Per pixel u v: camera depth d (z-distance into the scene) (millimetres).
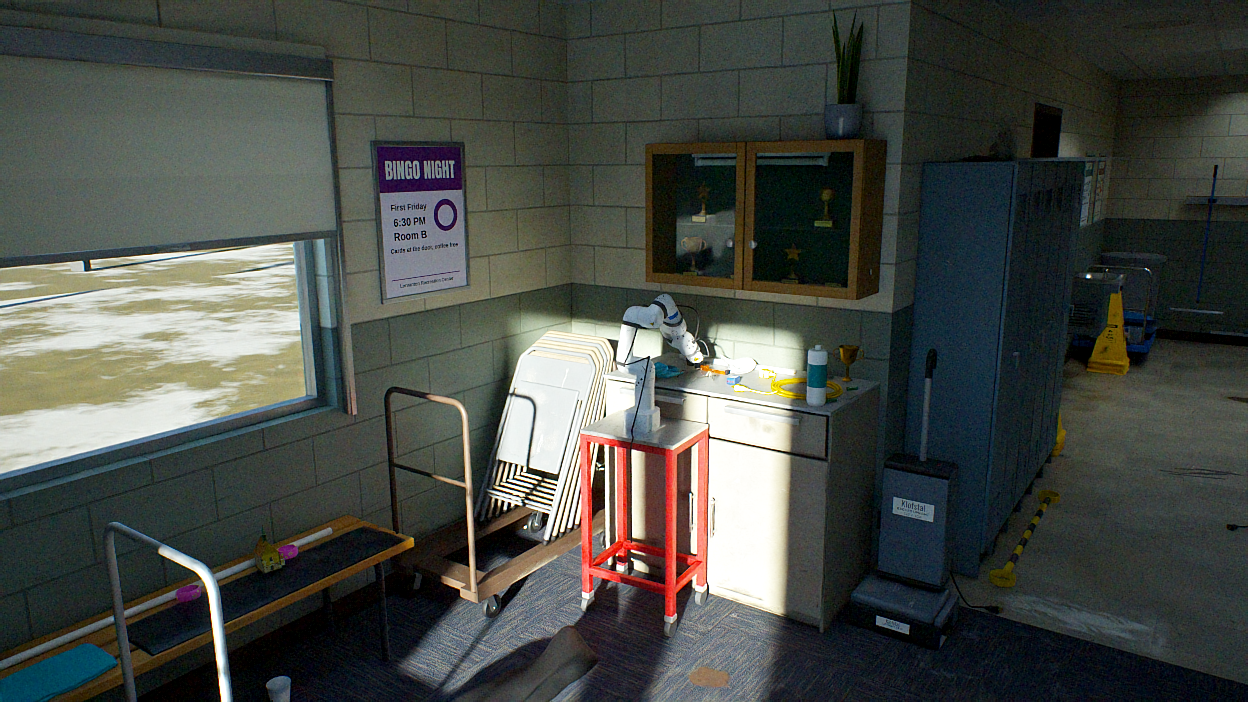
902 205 3528
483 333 4043
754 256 3875
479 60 3820
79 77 2497
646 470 3774
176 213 2768
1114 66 7396
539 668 2950
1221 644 3331
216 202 2872
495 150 3967
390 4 3397
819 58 3566
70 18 2462
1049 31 5304
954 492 3404
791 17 3603
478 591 3396
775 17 3643
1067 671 3165
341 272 3292
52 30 2395
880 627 3405
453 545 3852
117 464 2784
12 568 2537
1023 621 3508
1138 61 7021
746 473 3481
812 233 3697
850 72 3359
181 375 7835
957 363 3743
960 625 3482
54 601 2642
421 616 3584
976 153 4400
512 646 3357
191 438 3011
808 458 3318
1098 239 8783
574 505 3911
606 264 4388
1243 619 3510
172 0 2719
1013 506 4314
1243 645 3323
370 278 3473
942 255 3698
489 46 3859
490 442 4172
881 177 3458
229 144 2887
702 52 3867
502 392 4200
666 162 3951
